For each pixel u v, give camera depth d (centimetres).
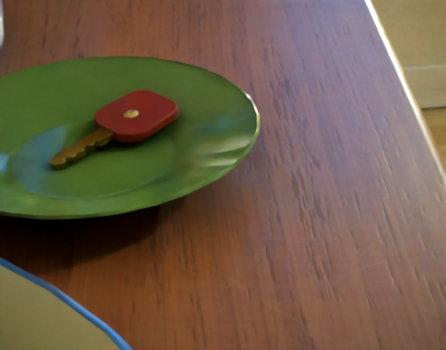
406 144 46.1
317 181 44.1
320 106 49.2
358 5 58.1
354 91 50.2
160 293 38.6
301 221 41.8
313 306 37.6
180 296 38.4
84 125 47.6
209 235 41.4
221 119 45.8
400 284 38.3
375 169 44.6
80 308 23.7
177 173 43.3
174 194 40.7
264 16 57.4
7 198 42.0
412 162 44.9
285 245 40.6
